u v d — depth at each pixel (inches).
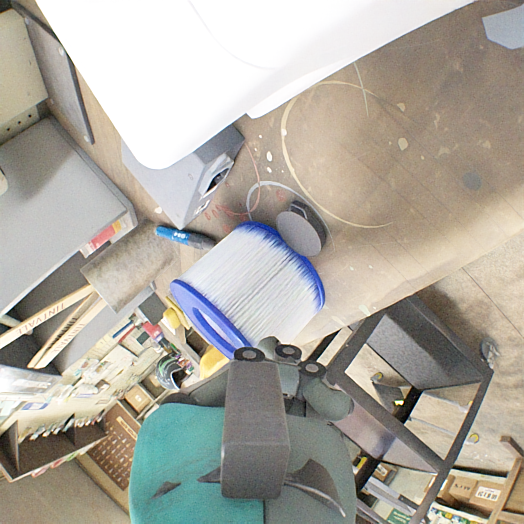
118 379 108.15
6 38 11.55
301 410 5.13
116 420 138.85
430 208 5.41
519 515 49.08
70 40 2.89
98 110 13.16
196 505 2.56
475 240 5.10
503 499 56.47
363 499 138.96
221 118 2.60
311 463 3.27
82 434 98.39
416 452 38.97
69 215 17.65
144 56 2.08
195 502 2.59
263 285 8.72
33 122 19.90
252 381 3.09
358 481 55.51
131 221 20.31
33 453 60.52
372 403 40.89
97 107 13.01
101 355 73.65
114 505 119.56
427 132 4.51
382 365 85.97
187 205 9.24
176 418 3.54
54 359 28.38
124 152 10.09
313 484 2.96
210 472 2.86
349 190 6.56
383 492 67.80
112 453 132.02
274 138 7.04
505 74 3.11
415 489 118.84
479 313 49.26
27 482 80.20
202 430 3.37
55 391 56.36
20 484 75.92
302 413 5.05
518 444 62.20
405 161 5.16
